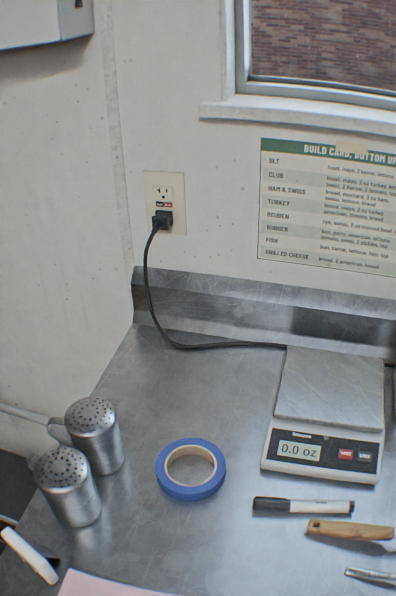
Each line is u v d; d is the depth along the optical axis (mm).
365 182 699
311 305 805
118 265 925
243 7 637
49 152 814
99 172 814
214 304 854
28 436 1422
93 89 722
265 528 570
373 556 520
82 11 605
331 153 688
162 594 496
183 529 574
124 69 690
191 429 708
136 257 902
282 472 640
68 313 1040
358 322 794
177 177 778
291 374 724
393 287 792
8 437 1471
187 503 606
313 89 691
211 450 654
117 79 703
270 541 554
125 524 579
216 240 835
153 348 855
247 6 660
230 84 685
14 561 523
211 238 835
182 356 837
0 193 896
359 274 797
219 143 729
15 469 1134
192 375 800
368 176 691
